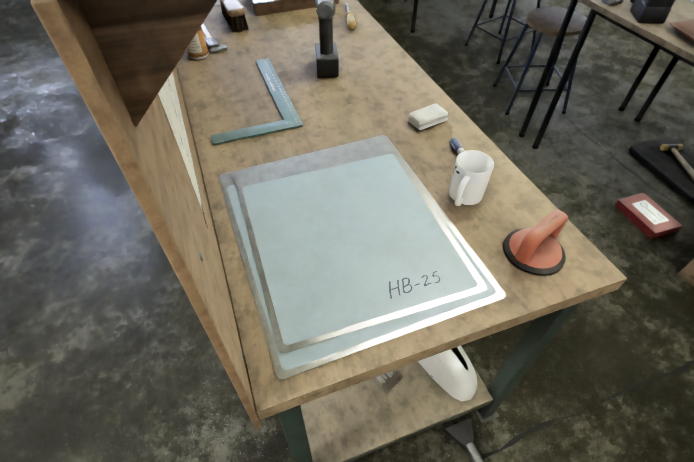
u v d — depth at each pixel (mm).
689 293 1850
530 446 1454
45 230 2088
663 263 1952
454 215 971
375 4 3827
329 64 1332
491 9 3592
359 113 1236
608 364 1642
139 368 1633
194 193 692
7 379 1612
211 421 1506
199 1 286
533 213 974
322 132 1177
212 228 888
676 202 2203
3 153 2466
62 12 224
